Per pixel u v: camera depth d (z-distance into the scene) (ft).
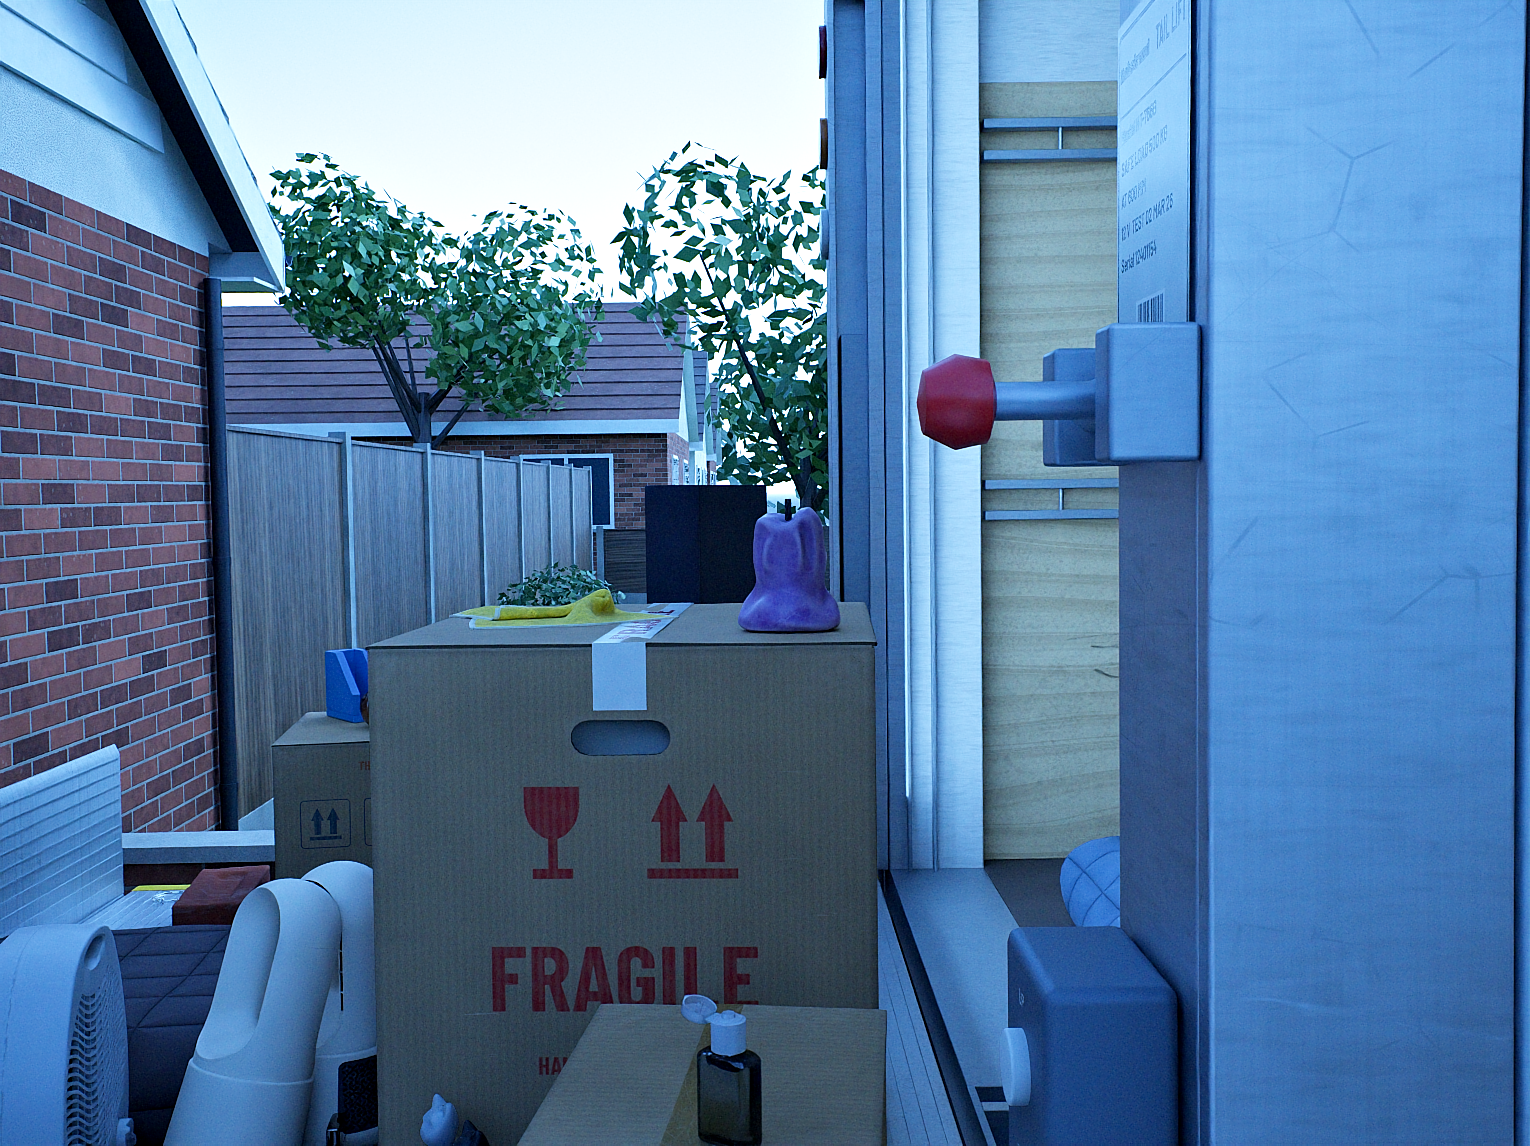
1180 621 1.469
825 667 4.280
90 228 15.847
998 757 8.311
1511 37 1.356
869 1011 3.833
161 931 5.909
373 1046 4.776
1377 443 1.374
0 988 4.043
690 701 4.304
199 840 13.532
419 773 4.350
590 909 4.349
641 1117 3.208
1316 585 1.380
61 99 15.254
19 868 6.831
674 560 6.380
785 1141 3.080
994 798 8.323
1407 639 1.383
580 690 4.316
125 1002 5.063
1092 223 8.167
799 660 4.282
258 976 4.637
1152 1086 1.476
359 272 65.524
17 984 4.053
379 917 4.378
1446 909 1.396
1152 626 1.573
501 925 4.364
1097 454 1.433
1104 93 8.133
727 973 4.336
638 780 4.323
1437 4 1.354
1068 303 8.188
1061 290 8.184
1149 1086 1.476
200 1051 4.468
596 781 4.329
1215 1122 1.405
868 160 7.940
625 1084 3.386
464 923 4.368
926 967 6.482
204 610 18.894
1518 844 1.404
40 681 14.596
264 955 4.649
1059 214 8.163
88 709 15.620
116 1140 4.505
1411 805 1.391
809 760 4.296
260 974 4.641
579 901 4.350
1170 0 1.467
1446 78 1.358
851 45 8.210
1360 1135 1.406
